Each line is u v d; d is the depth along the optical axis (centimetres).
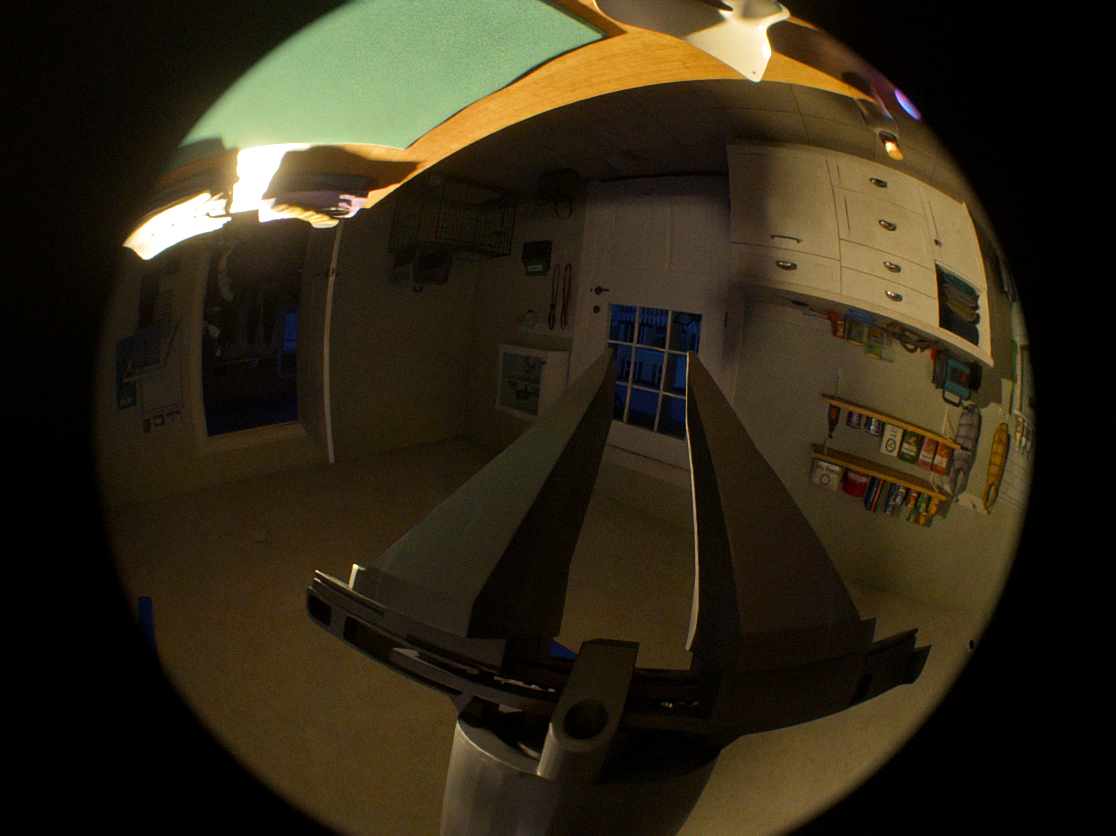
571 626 146.1
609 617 153.3
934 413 113.3
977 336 62.0
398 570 5.3
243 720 34.9
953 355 84.6
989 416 71.7
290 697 65.1
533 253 285.9
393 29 9.9
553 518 7.3
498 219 317.0
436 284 257.7
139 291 68.7
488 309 340.6
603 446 10.0
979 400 79.9
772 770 51.2
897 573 130.2
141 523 80.3
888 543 138.7
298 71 9.4
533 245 284.6
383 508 222.6
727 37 10.2
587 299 266.1
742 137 122.6
